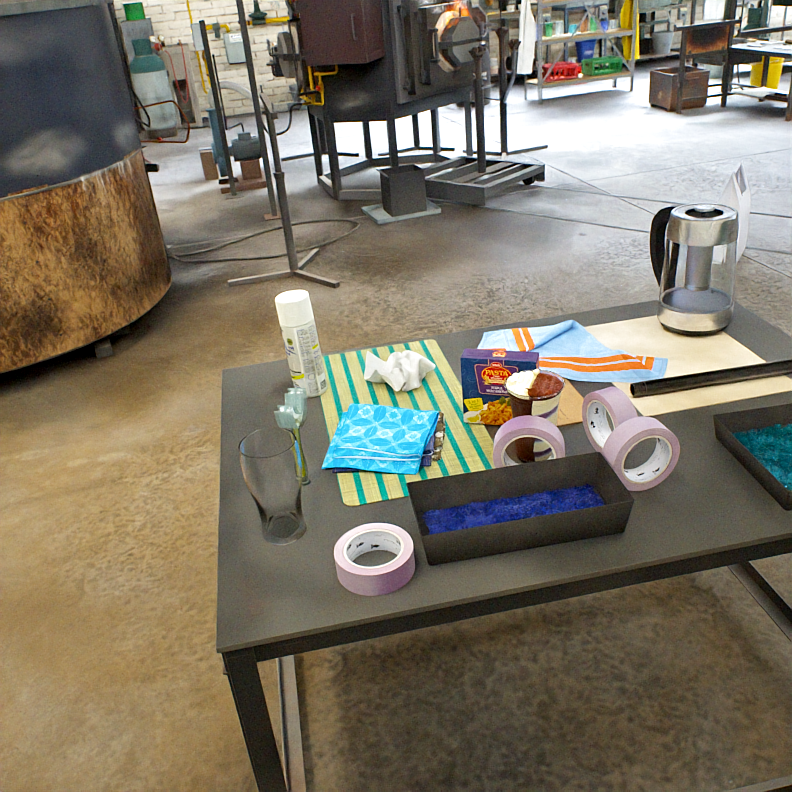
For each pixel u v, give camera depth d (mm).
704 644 1814
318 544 1152
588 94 8685
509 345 1664
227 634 1009
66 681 1889
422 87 5195
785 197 4747
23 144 3000
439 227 4841
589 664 1794
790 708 1646
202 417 2983
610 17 10327
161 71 8385
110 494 2579
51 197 3135
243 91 5773
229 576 1108
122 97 3499
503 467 1178
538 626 1908
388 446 1321
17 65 2911
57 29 3029
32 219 3099
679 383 1430
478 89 5125
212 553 2265
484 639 1887
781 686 1695
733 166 5480
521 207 5062
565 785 1540
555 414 1242
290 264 4259
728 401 1398
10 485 2682
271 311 3869
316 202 5636
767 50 6686
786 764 1537
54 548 2352
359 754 1642
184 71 8871
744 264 3855
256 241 4927
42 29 2969
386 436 1345
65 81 3089
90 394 3241
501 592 1036
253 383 1631
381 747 1652
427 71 5123
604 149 6286
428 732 1673
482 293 3829
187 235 5186
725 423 1298
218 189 6266
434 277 4082
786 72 8793
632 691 1719
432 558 1080
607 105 7988
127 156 3509
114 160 3399
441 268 4192
